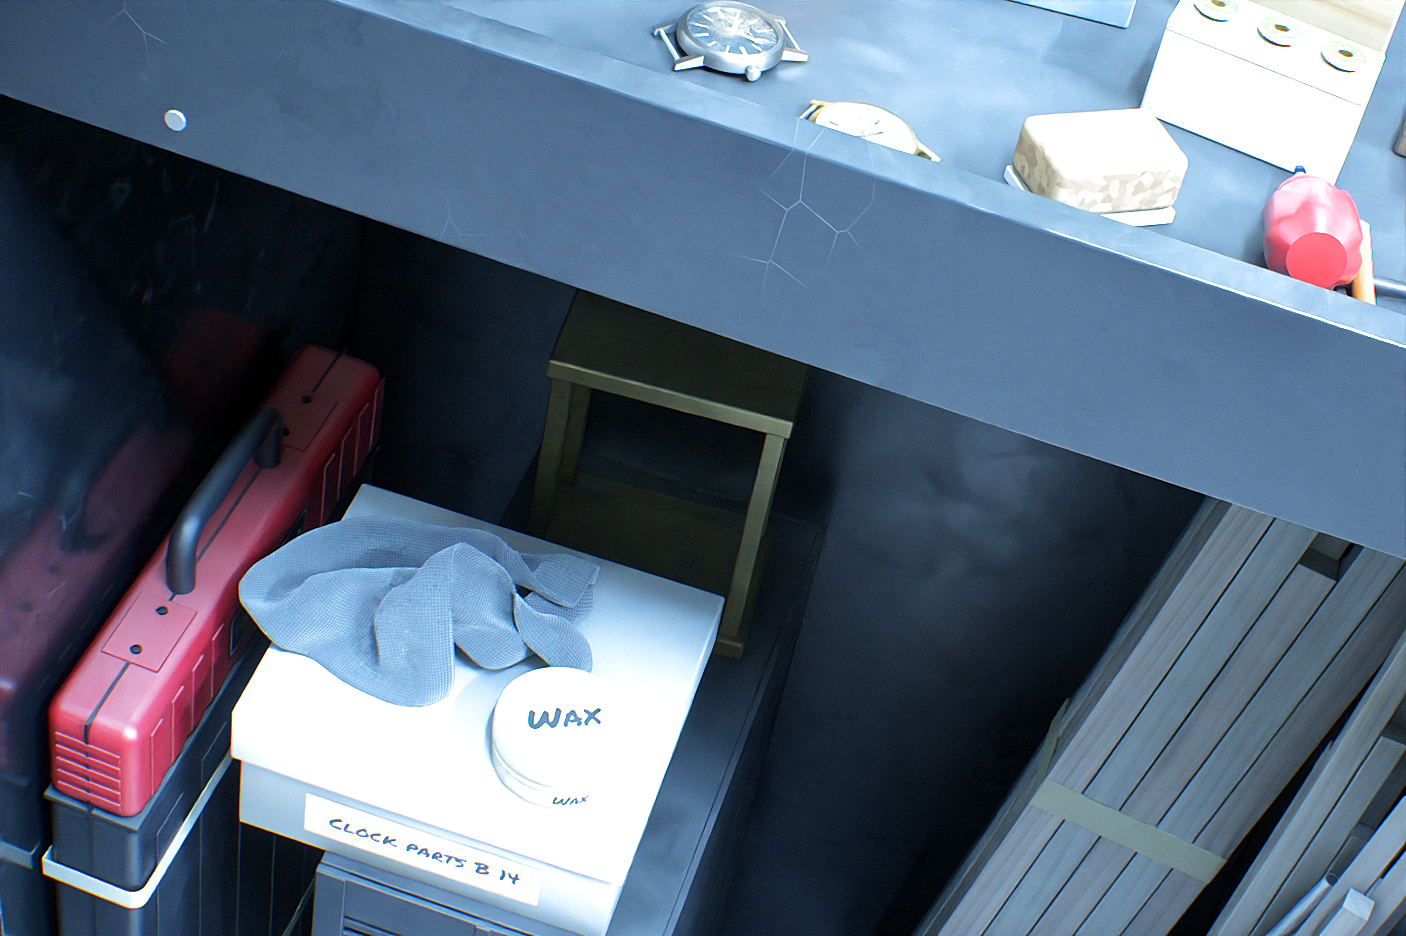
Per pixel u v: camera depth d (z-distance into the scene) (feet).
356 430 4.317
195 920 4.220
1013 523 4.661
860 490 4.703
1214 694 3.736
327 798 3.755
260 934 4.727
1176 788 3.871
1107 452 2.674
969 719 4.989
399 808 3.711
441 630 3.717
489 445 4.864
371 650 3.797
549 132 2.602
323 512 4.252
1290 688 3.693
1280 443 2.613
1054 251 2.540
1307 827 3.509
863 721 5.064
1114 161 2.653
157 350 3.715
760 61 2.769
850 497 4.719
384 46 2.588
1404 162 2.948
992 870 4.082
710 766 4.152
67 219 3.213
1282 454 2.621
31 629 3.530
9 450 3.253
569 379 4.022
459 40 2.563
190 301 3.794
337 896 3.830
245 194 3.894
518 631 3.779
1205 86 2.851
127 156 3.354
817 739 5.127
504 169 2.644
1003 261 2.562
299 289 4.337
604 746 3.657
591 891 3.752
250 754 3.712
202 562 3.910
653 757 3.788
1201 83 2.851
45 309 3.233
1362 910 3.119
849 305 2.641
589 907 3.777
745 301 2.671
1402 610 3.556
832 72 2.827
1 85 2.745
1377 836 3.107
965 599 4.801
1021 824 4.000
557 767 3.605
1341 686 3.668
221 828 4.202
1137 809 3.918
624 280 2.693
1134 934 4.095
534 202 2.660
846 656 4.967
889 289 2.616
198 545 3.936
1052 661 4.843
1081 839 3.988
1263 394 2.581
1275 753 3.778
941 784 5.119
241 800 3.806
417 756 3.684
